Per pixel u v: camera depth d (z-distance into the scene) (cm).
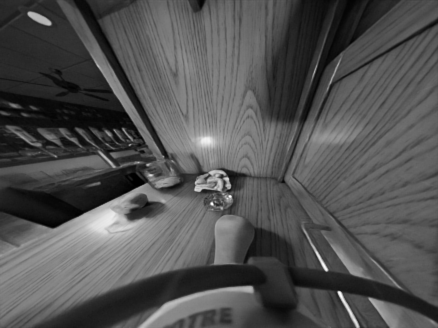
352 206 12.8
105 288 12.8
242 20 19.0
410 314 7.7
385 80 10.3
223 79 25.0
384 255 9.7
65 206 85.9
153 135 38.3
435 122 7.4
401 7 9.0
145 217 24.1
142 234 19.8
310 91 20.5
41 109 275.3
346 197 13.6
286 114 26.8
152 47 23.9
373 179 10.8
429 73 7.7
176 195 32.4
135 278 13.6
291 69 21.6
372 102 11.3
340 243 13.5
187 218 23.1
